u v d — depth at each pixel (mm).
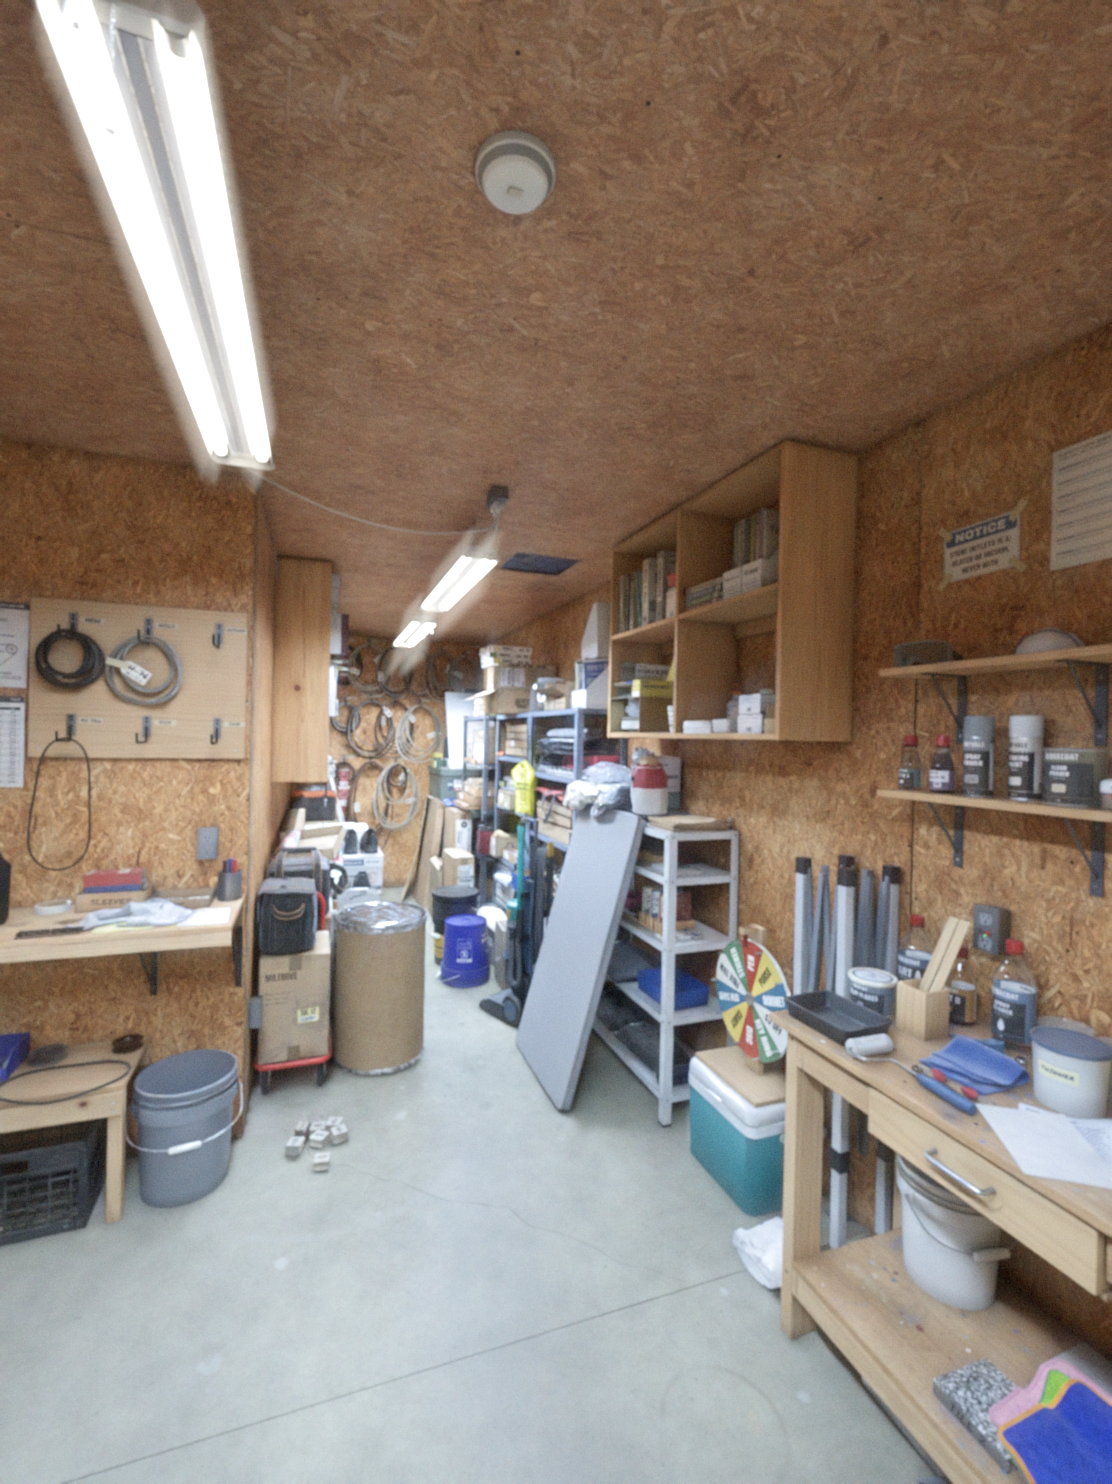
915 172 1038
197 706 2258
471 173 1058
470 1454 1325
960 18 817
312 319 1441
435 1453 1325
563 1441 1353
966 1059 1385
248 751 2333
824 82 900
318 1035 2645
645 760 2774
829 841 2120
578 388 1701
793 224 1147
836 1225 1787
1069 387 1464
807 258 1227
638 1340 1585
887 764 1910
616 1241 1895
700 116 953
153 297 1109
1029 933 1522
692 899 2881
